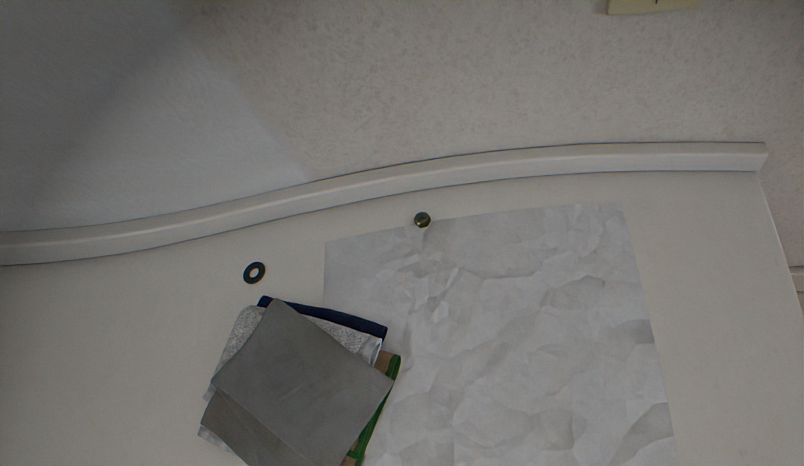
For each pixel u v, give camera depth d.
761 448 0.373
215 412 0.358
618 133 0.380
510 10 0.263
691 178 0.413
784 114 0.362
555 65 0.305
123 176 0.341
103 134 0.307
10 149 0.315
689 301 0.392
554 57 0.298
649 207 0.407
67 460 0.376
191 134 0.314
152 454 0.376
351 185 0.386
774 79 0.328
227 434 0.363
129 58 0.265
